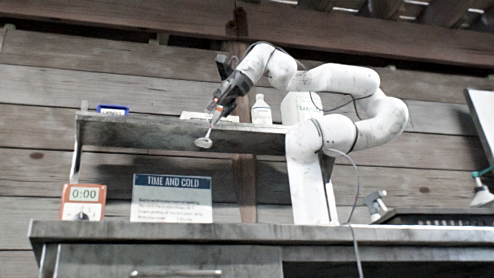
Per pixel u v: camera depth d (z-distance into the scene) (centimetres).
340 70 144.2
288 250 109.7
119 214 176.9
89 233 97.7
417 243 116.5
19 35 209.4
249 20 243.2
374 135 142.0
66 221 97.9
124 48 219.1
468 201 217.7
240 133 176.6
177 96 211.5
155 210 180.6
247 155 201.8
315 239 108.7
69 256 96.9
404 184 214.5
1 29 208.9
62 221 97.7
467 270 152.5
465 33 279.0
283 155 196.0
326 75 144.6
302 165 140.8
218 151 189.4
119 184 183.2
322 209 131.6
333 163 189.2
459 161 229.4
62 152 184.8
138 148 193.3
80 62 209.3
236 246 106.2
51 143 185.7
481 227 130.0
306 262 110.7
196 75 220.4
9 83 195.6
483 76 300.9
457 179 223.1
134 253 100.2
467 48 272.0
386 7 266.1
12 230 165.1
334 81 143.4
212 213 185.6
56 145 185.8
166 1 236.7
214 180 193.5
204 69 223.4
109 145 179.7
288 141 136.4
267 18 247.0
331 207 186.4
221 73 148.7
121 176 185.1
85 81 204.6
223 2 245.9
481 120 228.1
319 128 135.9
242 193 192.2
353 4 292.2
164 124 168.3
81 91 201.5
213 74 223.0
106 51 215.8
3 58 201.3
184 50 226.8
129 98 205.2
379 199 178.5
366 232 112.7
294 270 137.6
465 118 246.0
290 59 143.5
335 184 206.0
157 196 183.8
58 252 96.9
